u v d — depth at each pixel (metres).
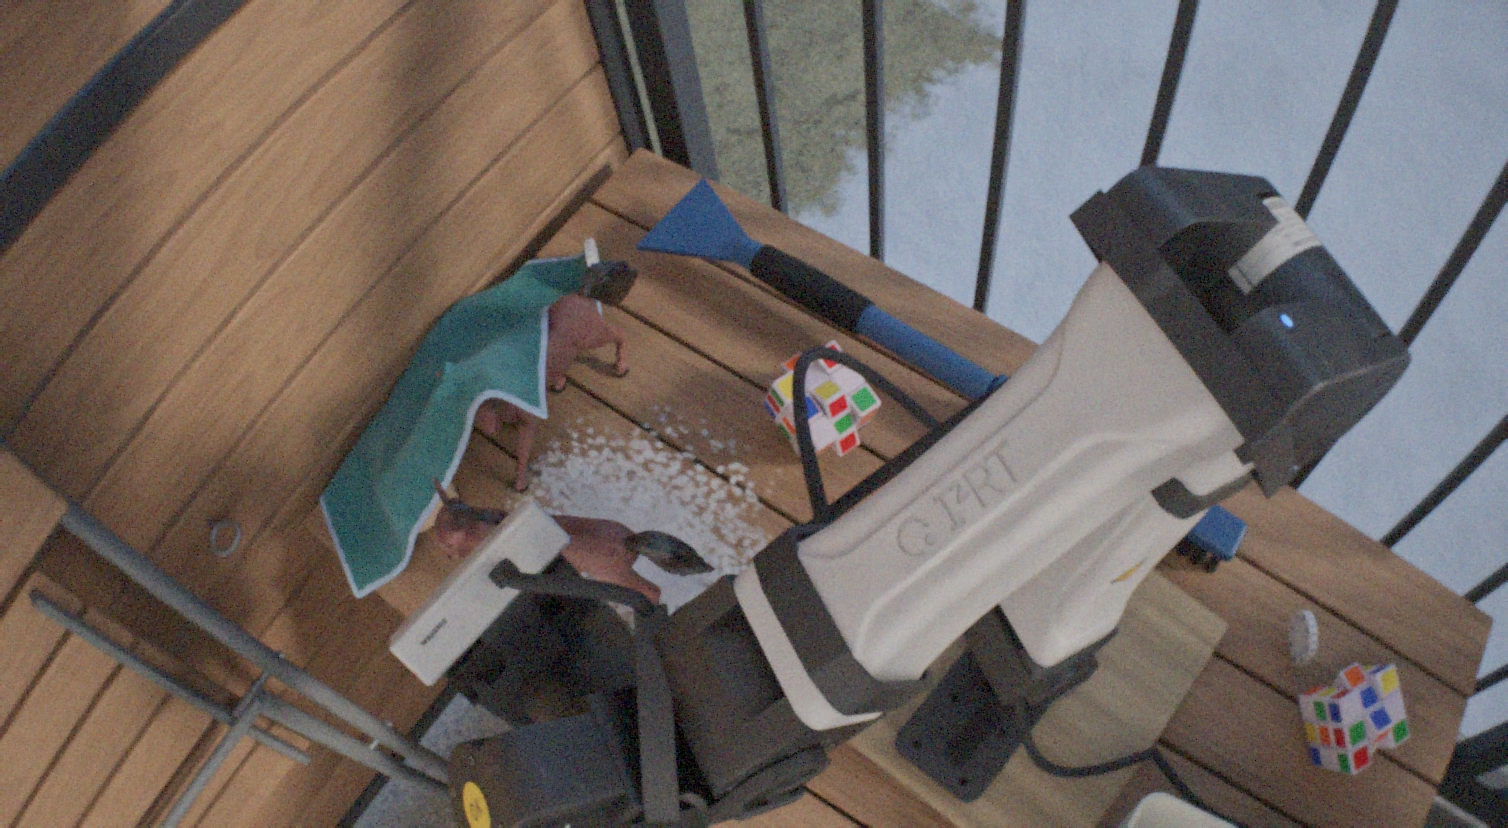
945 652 0.645
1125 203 0.280
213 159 0.573
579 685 0.441
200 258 0.603
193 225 0.585
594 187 0.954
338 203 0.696
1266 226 0.298
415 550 0.751
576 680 0.444
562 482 0.763
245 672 0.837
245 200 0.614
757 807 0.380
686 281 0.840
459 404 0.658
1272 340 0.248
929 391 0.761
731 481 0.746
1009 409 0.302
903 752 0.607
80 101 0.464
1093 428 0.282
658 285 0.842
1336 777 0.568
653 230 0.820
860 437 0.750
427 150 0.742
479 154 0.795
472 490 0.770
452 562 0.742
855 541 0.331
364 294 0.772
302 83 0.605
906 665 0.339
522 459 0.744
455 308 0.845
